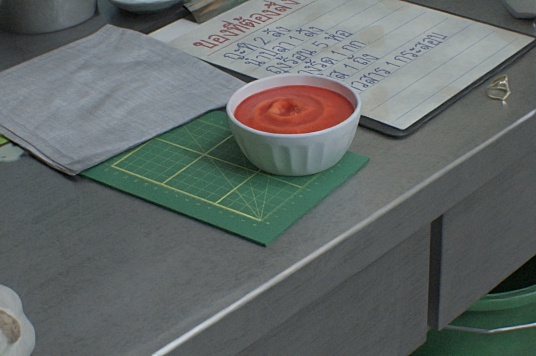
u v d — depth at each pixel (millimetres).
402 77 942
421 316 902
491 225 936
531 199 974
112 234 770
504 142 871
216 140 870
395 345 888
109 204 804
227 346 703
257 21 1059
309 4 1088
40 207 805
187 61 981
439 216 877
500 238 956
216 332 690
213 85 947
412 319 893
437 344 1244
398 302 868
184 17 1078
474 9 1072
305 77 868
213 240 758
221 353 701
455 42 997
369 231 775
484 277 959
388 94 917
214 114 907
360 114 822
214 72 962
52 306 703
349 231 760
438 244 891
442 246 889
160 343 667
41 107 927
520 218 971
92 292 714
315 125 812
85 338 674
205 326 682
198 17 1064
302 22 1051
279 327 765
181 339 671
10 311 637
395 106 899
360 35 1020
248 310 706
